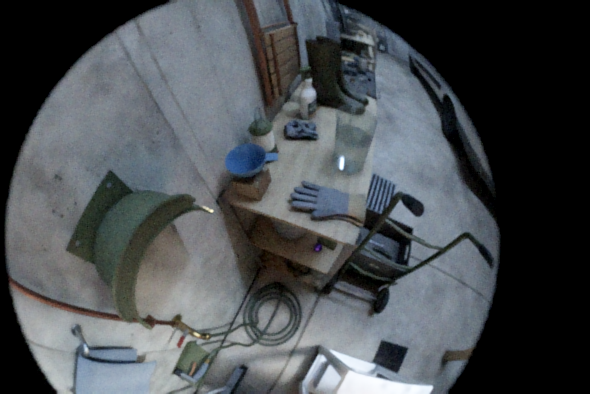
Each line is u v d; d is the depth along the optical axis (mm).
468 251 1106
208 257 795
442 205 1361
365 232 1241
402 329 1112
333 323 1274
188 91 388
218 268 911
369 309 1247
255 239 1064
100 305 370
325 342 1234
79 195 262
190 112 431
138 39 181
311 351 1230
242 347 1334
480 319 727
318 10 670
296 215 628
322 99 790
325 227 594
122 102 259
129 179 361
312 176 672
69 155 210
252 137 641
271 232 1061
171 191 494
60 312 254
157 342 635
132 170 359
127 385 391
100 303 369
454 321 942
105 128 256
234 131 634
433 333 997
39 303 195
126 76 229
